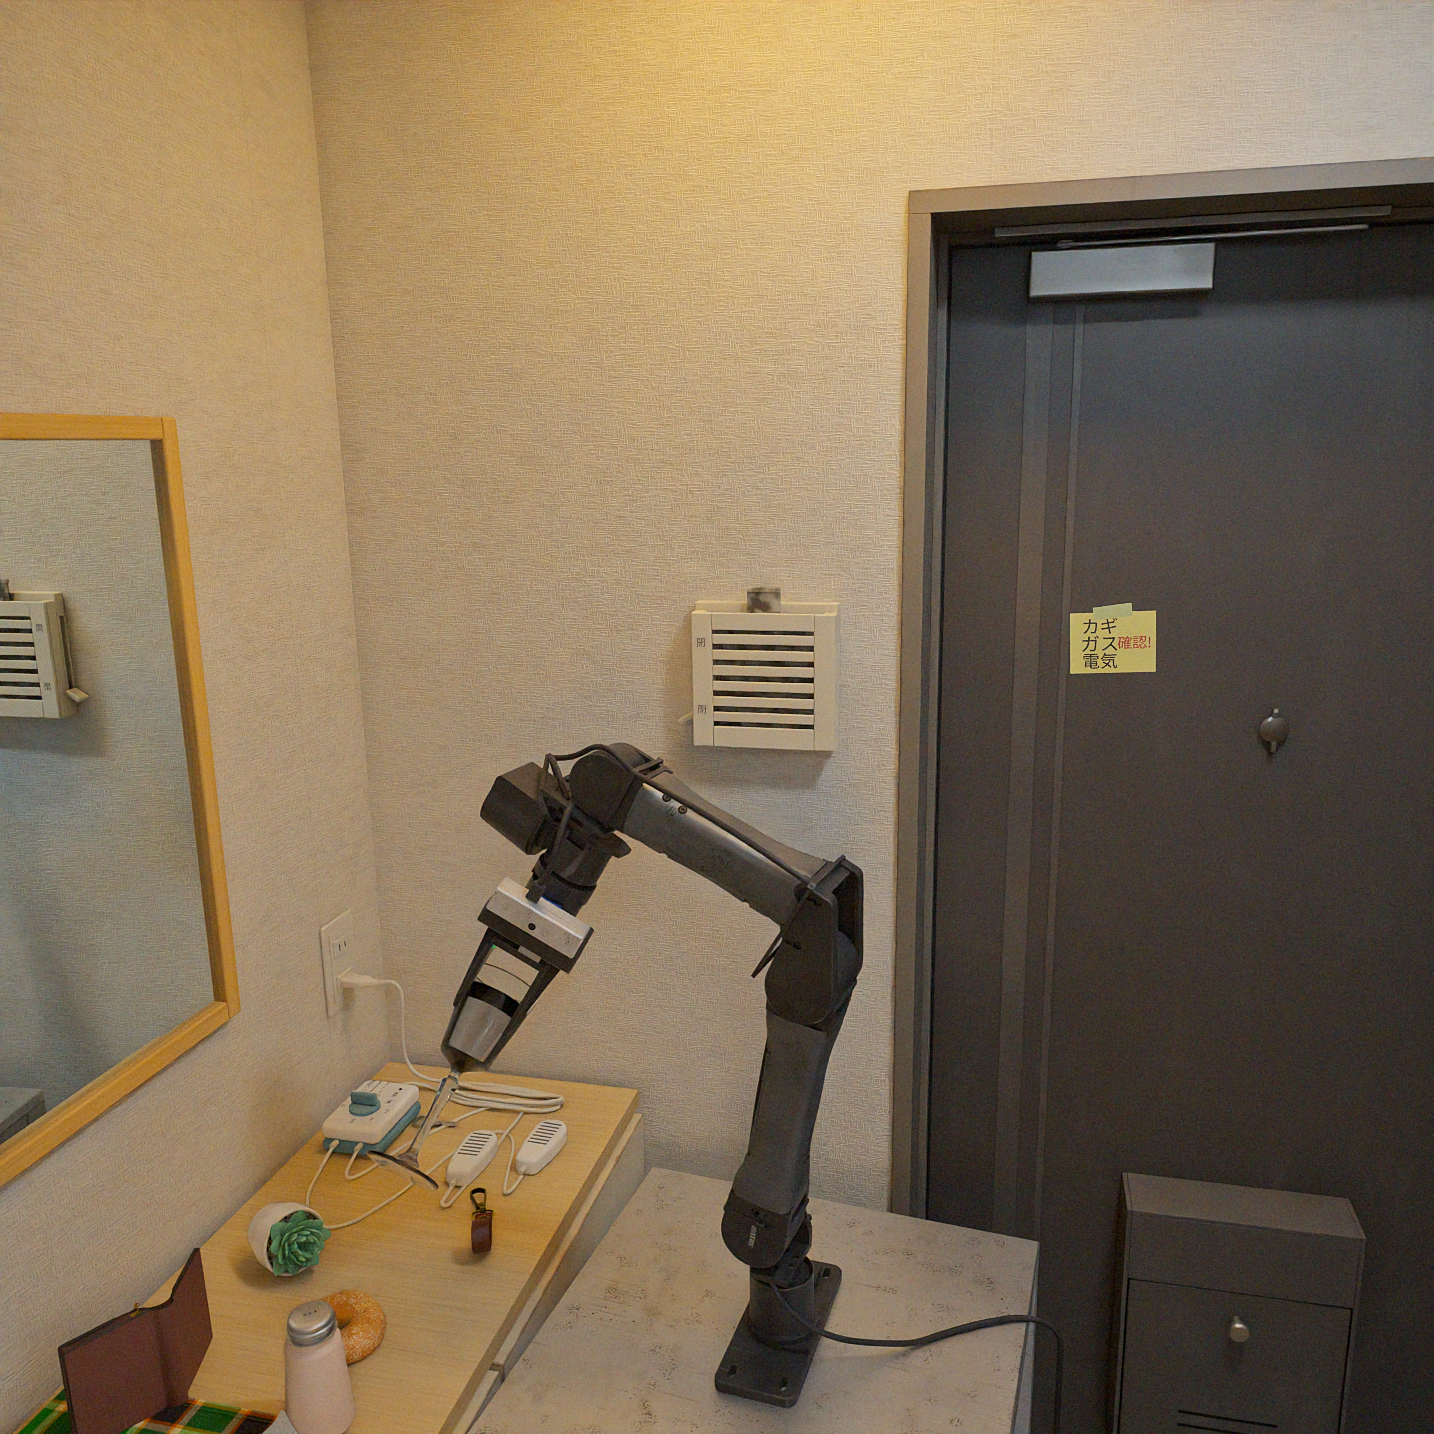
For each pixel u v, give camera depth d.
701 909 1.536
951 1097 1.678
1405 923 1.487
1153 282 1.358
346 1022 1.579
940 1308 1.186
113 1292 1.176
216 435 1.280
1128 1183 1.617
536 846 1.148
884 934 1.486
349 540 1.540
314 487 1.462
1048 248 1.417
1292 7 1.179
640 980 1.579
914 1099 1.559
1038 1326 1.723
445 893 1.619
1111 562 1.476
